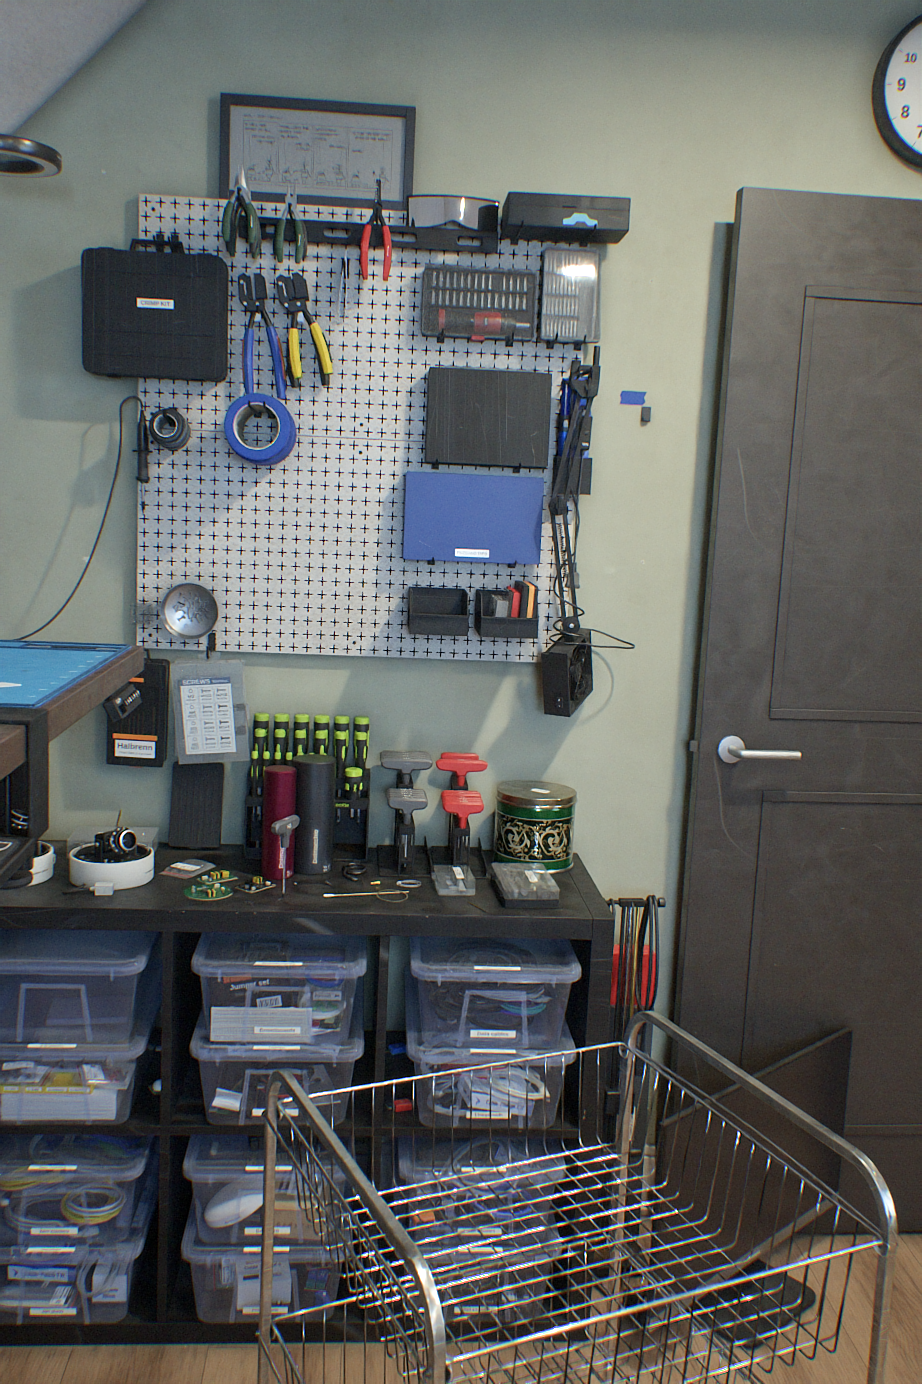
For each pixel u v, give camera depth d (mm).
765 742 2385
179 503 2325
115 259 2189
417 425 2333
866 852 2444
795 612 2353
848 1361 2190
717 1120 2166
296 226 2193
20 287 2271
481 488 2309
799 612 2354
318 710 2422
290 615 2369
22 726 1262
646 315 2353
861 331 2288
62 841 2396
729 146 2319
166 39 2227
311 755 2288
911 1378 2157
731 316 2261
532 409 2293
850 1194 2551
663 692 2463
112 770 2412
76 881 2134
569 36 2271
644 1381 2114
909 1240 2562
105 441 2321
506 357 2326
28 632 2363
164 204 2246
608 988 2112
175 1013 2111
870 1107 2527
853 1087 2516
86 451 2321
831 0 2293
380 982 2085
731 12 2284
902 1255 2509
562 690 2306
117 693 1778
